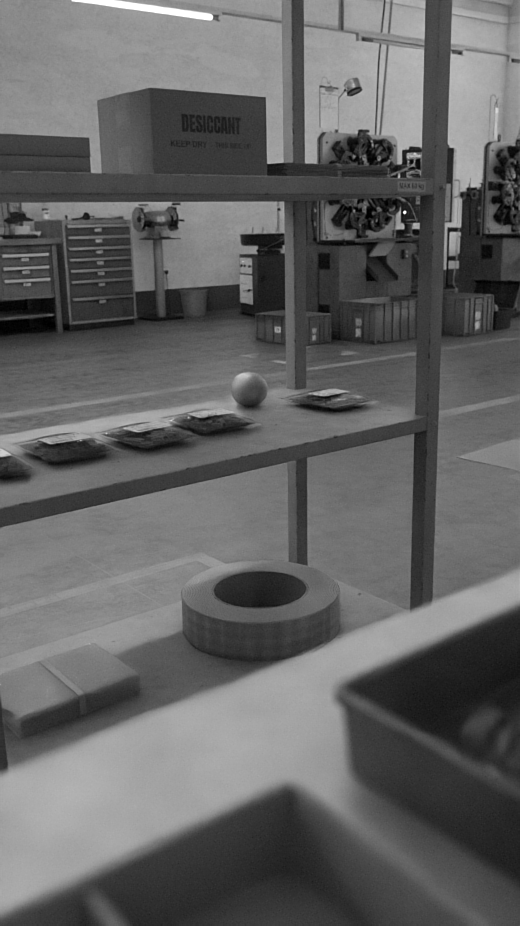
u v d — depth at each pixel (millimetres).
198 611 1824
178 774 285
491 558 2633
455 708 313
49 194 1242
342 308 7334
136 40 8906
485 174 8520
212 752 297
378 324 7111
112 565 2636
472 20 11734
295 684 339
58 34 8415
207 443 1635
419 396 1824
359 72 10736
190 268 9814
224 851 221
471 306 7474
